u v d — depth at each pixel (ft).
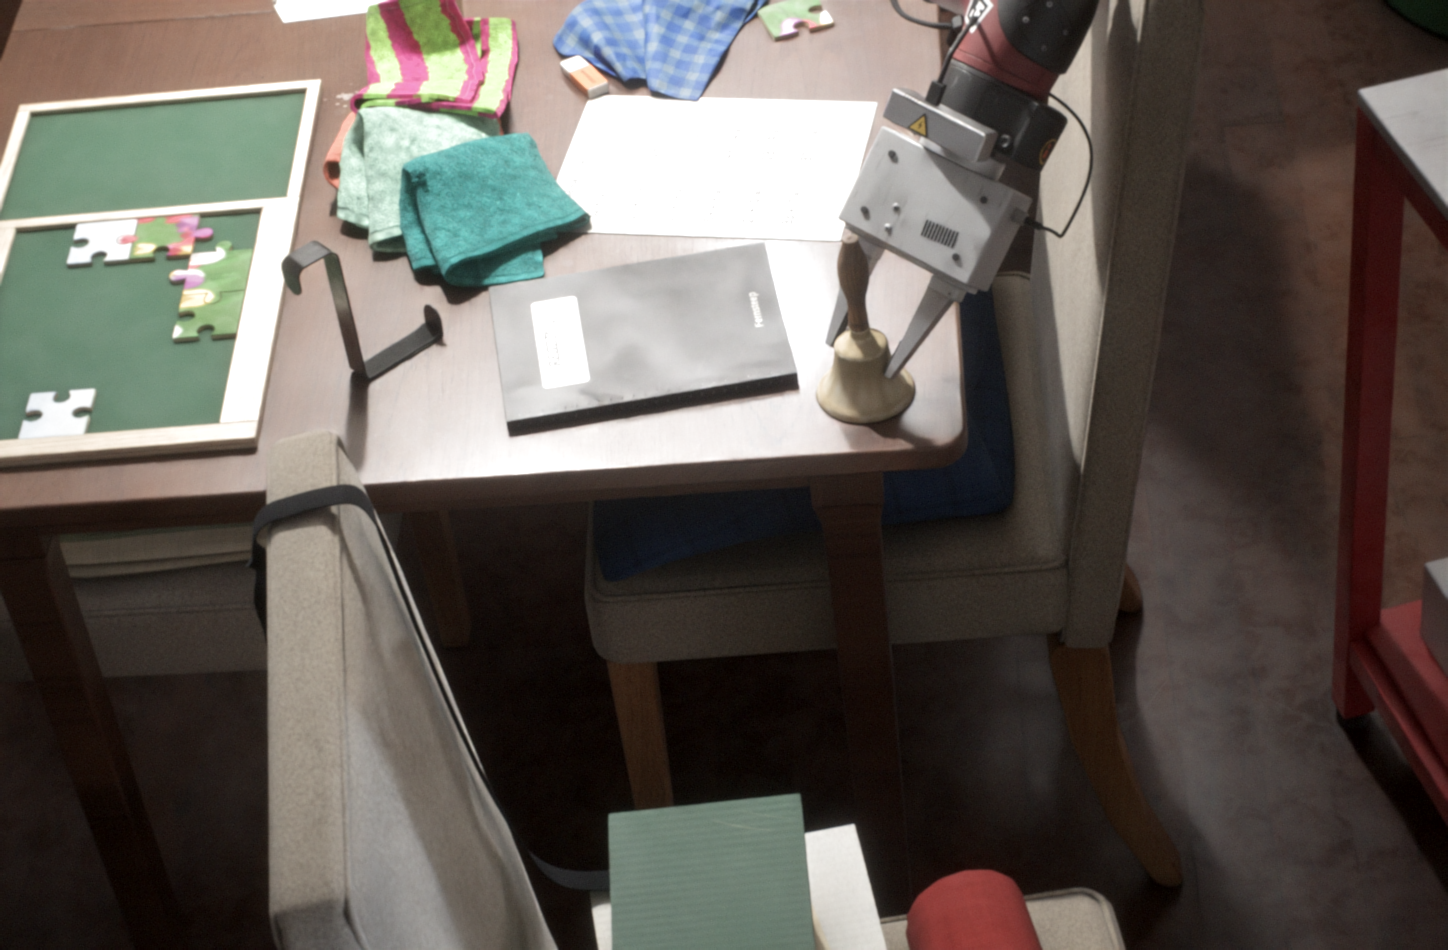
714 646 9.207
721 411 8.187
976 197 7.884
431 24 9.519
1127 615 10.983
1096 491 8.786
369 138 8.915
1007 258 12.664
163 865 9.753
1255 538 11.221
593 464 8.074
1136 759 10.443
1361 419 9.490
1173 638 10.870
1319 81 13.405
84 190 9.272
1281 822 10.159
